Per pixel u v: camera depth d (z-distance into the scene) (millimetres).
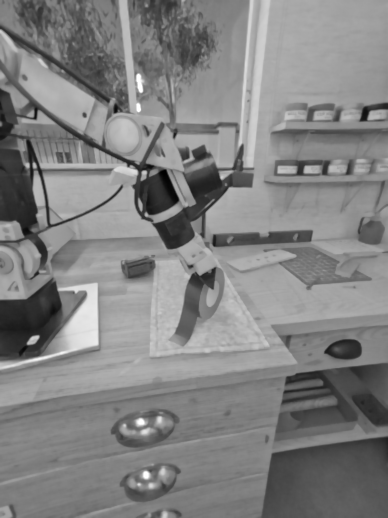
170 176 311
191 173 311
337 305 580
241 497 486
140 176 289
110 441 365
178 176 305
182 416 370
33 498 382
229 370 338
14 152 335
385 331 596
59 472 371
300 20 780
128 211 922
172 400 353
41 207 728
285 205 1002
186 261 316
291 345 565
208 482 449
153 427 341
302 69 830
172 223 331
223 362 351
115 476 398
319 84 856
